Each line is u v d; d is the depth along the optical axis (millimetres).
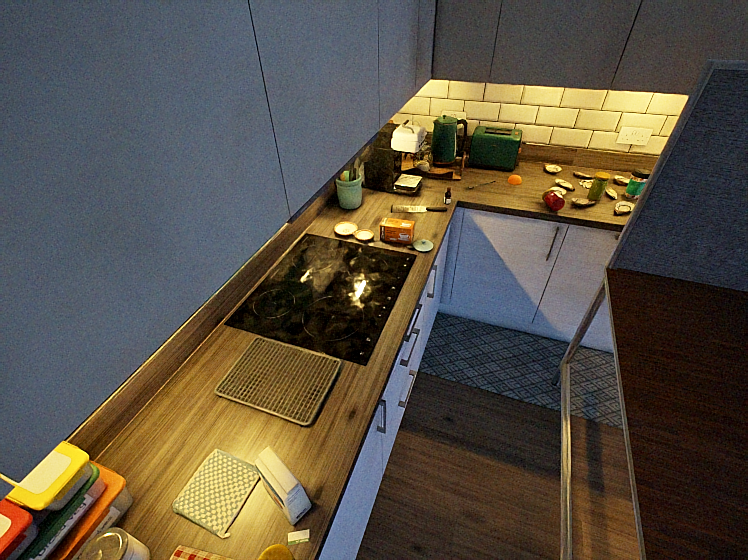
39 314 396
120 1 406
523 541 1536
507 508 1629
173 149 509
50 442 436
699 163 1243
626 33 1451
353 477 1047
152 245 510
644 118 1909
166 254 535
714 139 1190
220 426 980
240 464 898
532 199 1873
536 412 1971
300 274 1448
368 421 982
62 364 429
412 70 1475
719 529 849
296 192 837
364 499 1289
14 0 326
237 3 561
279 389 1044
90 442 897
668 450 985
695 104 1139
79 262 423
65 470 688
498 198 1887
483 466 1766
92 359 463
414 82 1536
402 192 1920
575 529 1565
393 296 1342
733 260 1390
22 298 378
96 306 453
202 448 936
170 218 528
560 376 2024
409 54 1396
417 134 1720
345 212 1811
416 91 1594
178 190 531
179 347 1106
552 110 2027
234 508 831
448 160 2134
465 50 1668
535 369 2172
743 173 1218
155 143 481
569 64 1572
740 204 1273
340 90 934
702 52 1412
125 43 420
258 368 1100
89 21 383
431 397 2050
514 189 1958
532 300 2133
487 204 1843
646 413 1066
